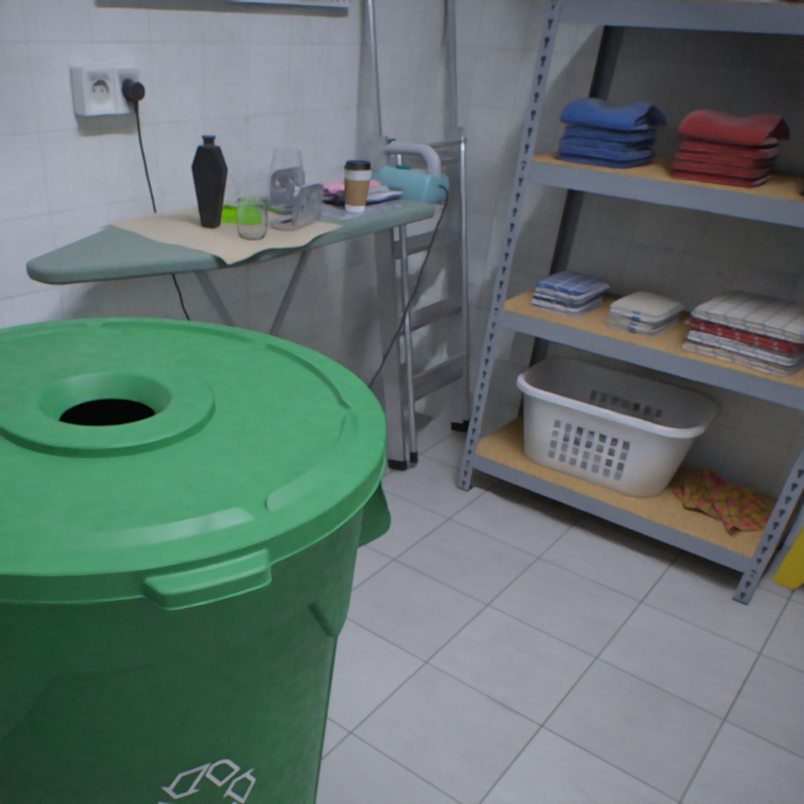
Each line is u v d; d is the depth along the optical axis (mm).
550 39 1827
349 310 2566
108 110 1583
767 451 2272
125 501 783
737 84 1957
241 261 1518
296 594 847
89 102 1545
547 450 2360
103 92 1571
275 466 854
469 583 2128
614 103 2150
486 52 2310
